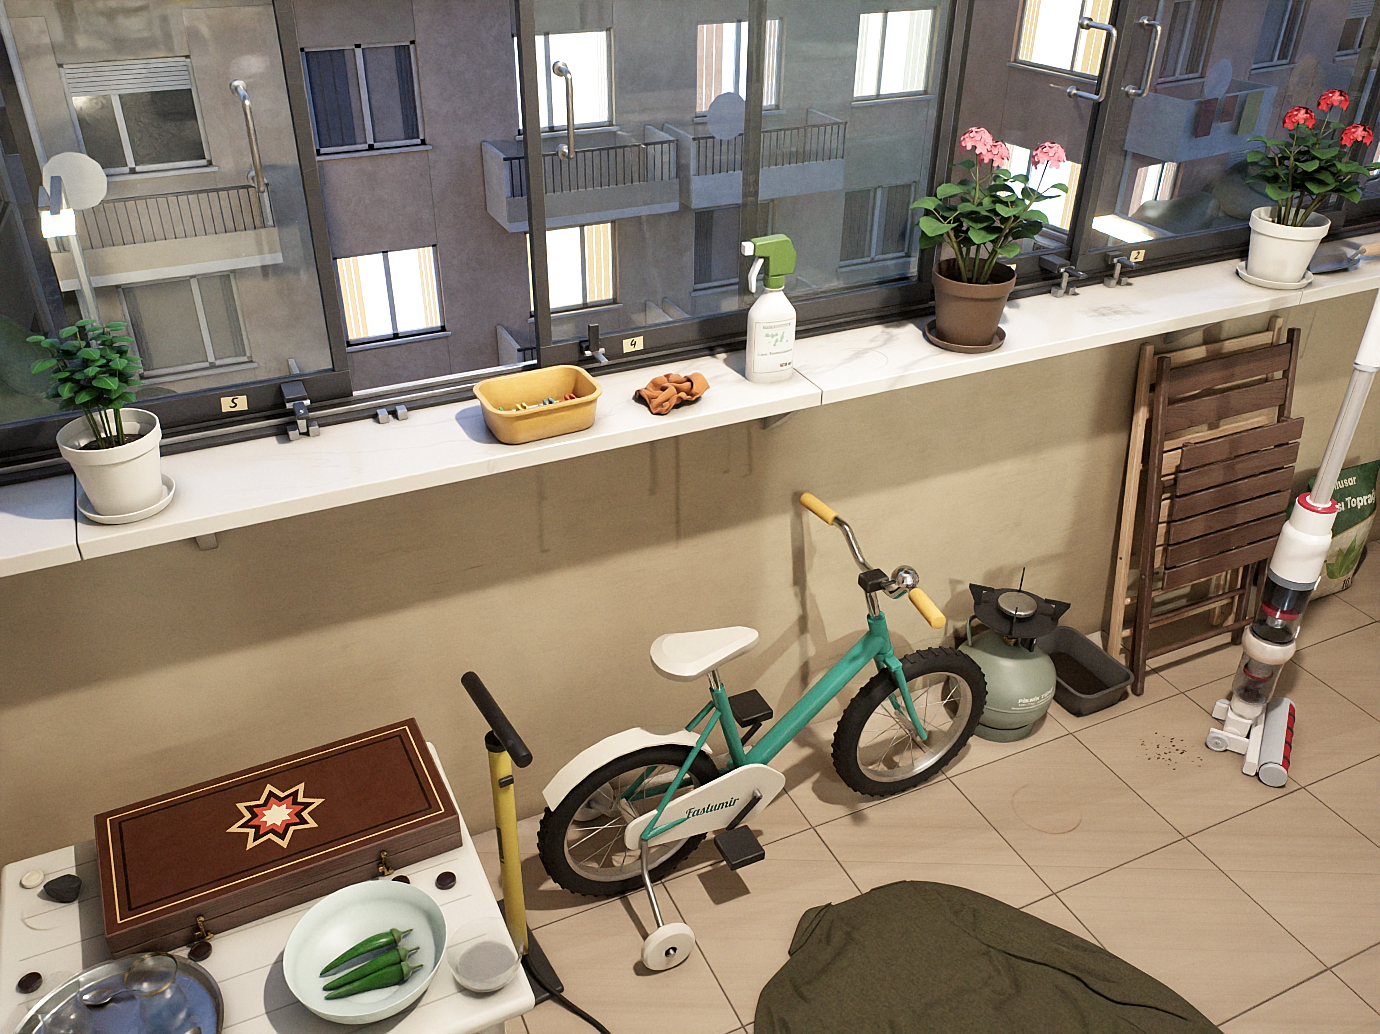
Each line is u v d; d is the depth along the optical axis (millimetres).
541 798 2293
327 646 1903
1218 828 2292
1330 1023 1922
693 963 2015
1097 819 2311
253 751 1942
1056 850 2241
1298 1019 1929
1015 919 2073
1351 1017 1932
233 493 1576
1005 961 2015
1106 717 2574
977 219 1898
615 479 1989
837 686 2105
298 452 1678
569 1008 1937
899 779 2344
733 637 1941
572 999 1952
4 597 1632
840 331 2084
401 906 1507
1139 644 2587
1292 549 2224
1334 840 2267
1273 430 2470
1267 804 2349
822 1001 1930
